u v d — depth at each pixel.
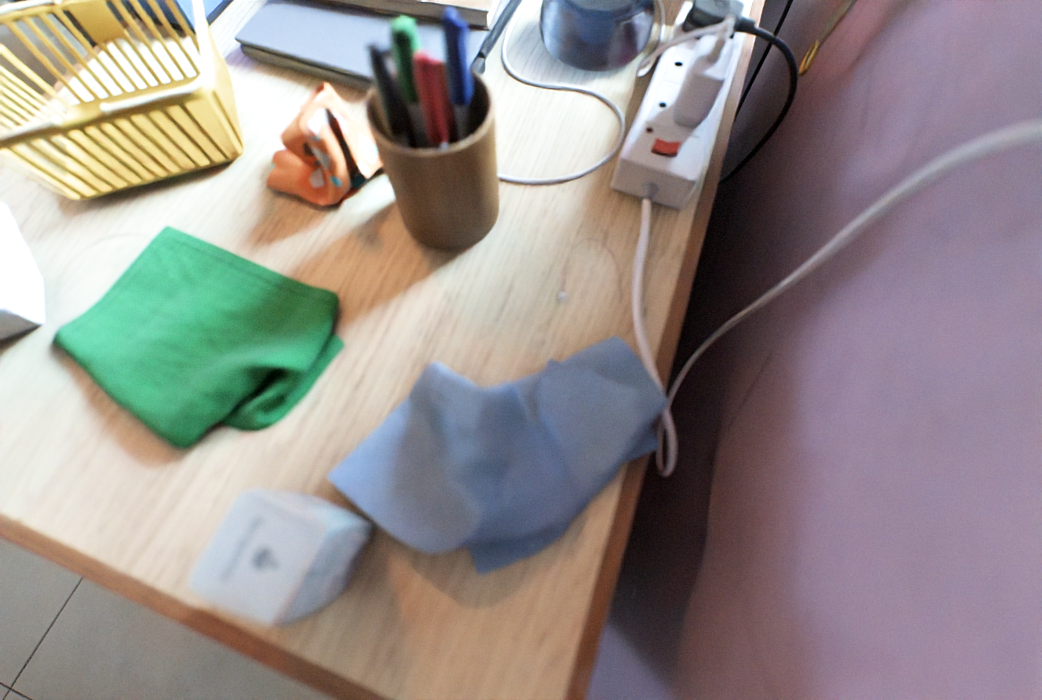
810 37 0.551
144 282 0.333
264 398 0.285
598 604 0.255
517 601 0.256
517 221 0.355
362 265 0.341
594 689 0.505
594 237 0.349
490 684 0.242
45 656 0.821
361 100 0.406
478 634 0.250
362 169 0.332
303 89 0.412
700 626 0.319
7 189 0.370
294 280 0.334
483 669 0.244
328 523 0.204
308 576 0.196
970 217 0.204
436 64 0.221
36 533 0.271
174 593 0.259
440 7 0.403
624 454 0.270
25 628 0.838
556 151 0.382
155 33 0.368
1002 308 0.173
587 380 0.289
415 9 0.410
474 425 0.243
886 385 0.220
